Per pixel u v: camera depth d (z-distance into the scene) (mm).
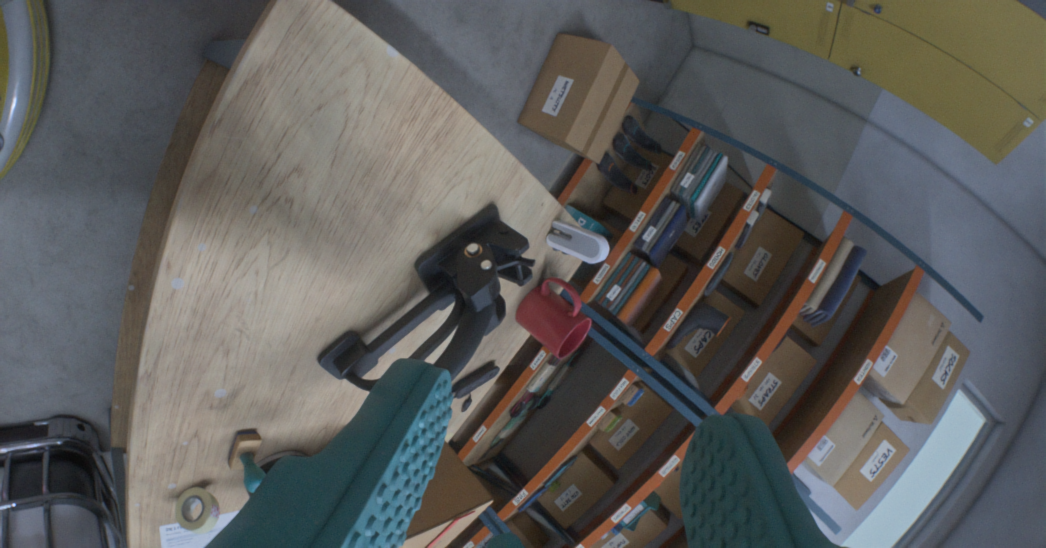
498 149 357
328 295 338
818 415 1081
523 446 2246
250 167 222
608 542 1643
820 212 1347
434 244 387
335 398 440
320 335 362
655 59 1644
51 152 502
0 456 600
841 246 1000
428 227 367
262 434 391
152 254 687
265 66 185
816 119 1334
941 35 330
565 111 1225
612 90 1213
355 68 222
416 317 393
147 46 528
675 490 1516
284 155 232
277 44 180
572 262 622
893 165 1062
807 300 1093
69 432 801
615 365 1975
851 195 1234
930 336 736
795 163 1428
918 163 959
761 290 1420
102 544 712
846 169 1245
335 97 228
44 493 625
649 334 1880
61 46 393
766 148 1528
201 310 259
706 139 1743
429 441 69
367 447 50
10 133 331
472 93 1173
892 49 532
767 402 1301
